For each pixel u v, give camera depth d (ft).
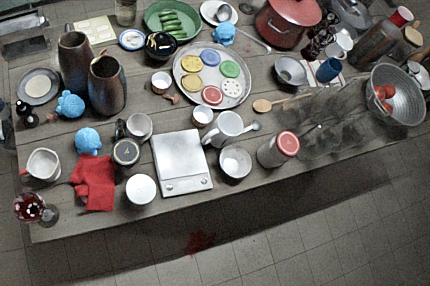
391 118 2.675
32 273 5.058
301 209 5.298
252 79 3.169
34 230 2.711
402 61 3.302
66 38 2.621
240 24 3.426
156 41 2.960
